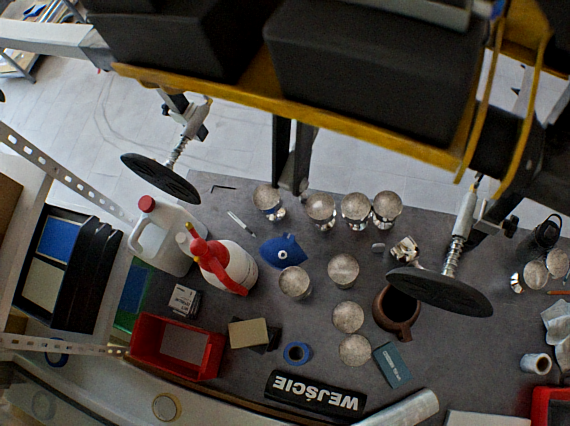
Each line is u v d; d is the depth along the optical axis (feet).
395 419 2.715
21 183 2.433
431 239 3.556
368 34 0.844
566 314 2.991
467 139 1.299
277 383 3.089
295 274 3.441
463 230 2.303
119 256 3.608
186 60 1.218
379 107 1.009
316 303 3.551
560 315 3.009
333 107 1.118
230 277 3.185
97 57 2.005
